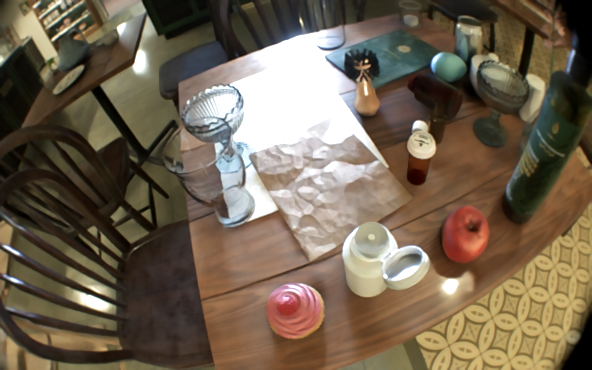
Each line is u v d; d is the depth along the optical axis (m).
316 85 0.591
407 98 0.519
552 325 0.704
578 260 0.789
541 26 0.611
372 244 0.272
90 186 0.876
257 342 0.340
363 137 0.485
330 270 0.375
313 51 0.676
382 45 0.628
